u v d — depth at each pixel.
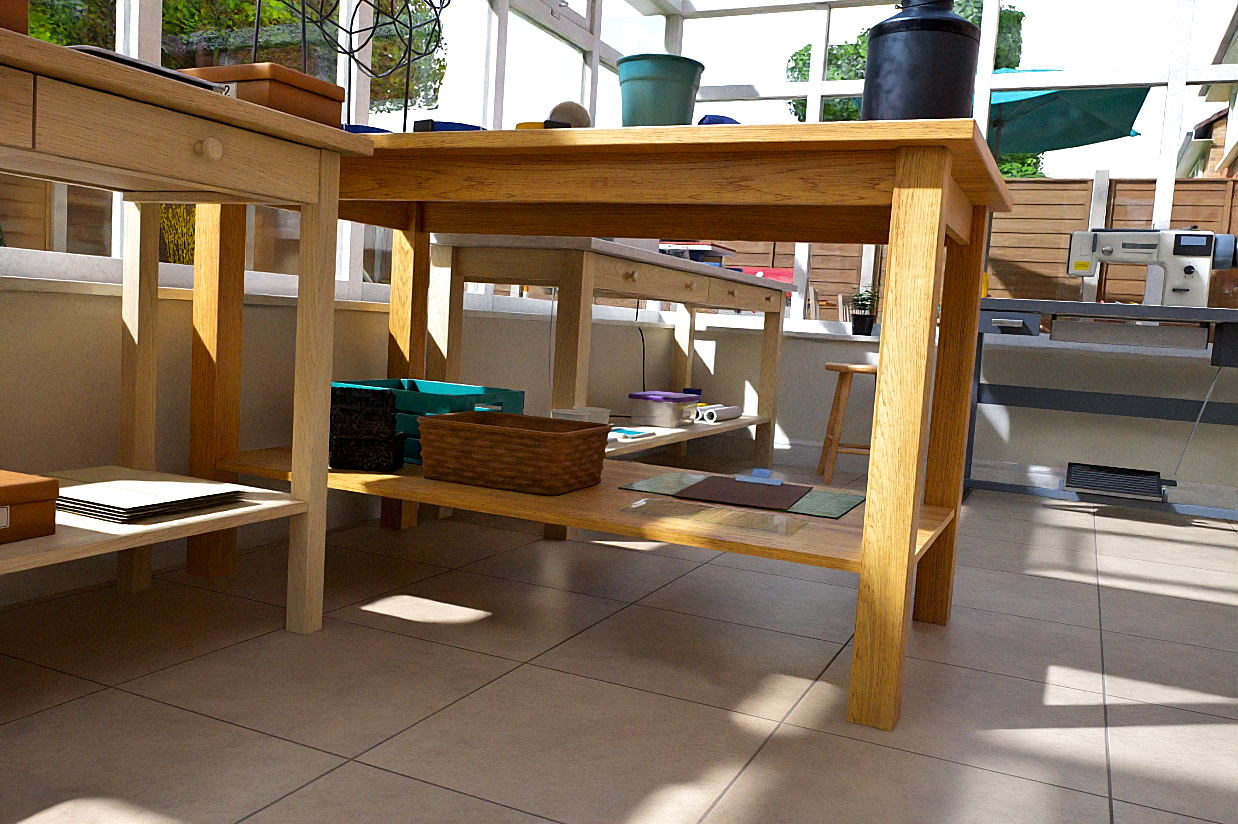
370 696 1.525
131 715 1.401
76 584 1.975
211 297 2.057
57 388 1.916
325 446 1.785
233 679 1.557
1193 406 3.703
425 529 2.710
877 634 1.519
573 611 2.038
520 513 1.780
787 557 1.578
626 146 1.616
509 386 3.430
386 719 1.444
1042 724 1.588
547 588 2.198
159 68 1.399
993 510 3.634
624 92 1.828
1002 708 1.647
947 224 1.714
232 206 2.060
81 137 1.307
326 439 1.785
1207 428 3.826
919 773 1.378
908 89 1.806
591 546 2.635
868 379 4.356
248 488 1.853
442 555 2.434
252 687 1.530
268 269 9.203
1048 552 2.943
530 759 1.344
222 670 1.592
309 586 1.782
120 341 2.031
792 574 2.471
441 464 2.004
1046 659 1.923
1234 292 7.349
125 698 1.458
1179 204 7.465
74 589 1.968
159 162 1.419
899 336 1.482
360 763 1.299
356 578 2.179
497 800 1.224
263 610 1.913
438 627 1.878
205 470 2.091
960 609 2.246
